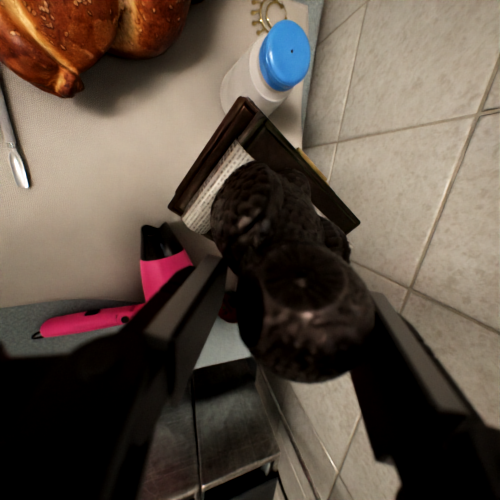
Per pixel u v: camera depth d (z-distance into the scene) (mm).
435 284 181
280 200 61
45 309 242
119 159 220
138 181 232
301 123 278
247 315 51
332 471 307
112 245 244
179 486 252
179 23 168
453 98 168
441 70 175
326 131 309
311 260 50
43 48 145
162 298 51
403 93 204
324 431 323
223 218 62
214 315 68
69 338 262
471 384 160
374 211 236
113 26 151
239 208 57
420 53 190
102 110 202
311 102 341
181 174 246
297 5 231
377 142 231
